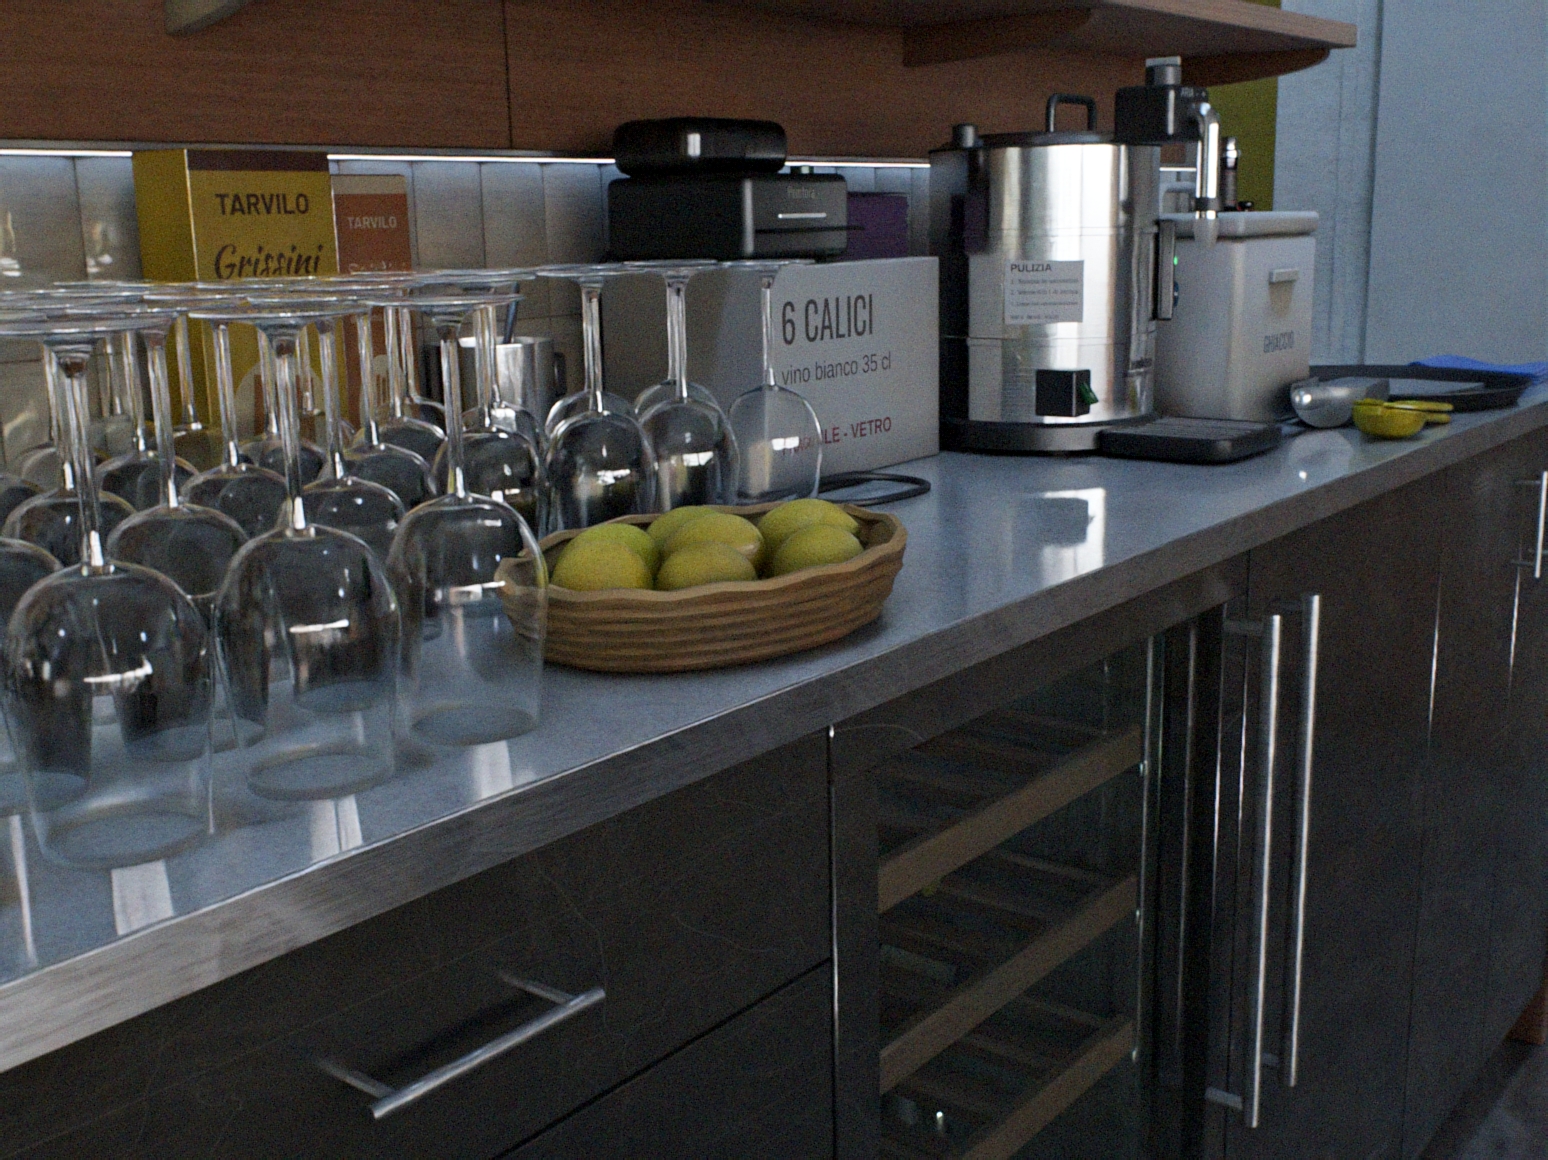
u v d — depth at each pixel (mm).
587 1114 789
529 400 1334
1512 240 2983
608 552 882
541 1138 766
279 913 610
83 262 1162
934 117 1941
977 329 1597
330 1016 660
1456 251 3050
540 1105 762
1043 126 2138
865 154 1843
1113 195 1552
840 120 1800
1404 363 3150
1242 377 1714
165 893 598
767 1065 901
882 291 1516
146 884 607
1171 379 1748
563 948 762
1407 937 1833
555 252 1510
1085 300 1564
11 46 1090
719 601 852
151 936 570
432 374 1343
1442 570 1773
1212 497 1357
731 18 1642
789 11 1699
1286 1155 1599
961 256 1596
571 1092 778
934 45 1849
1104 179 1545
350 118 1304
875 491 1423
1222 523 1249
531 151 1446
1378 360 3182
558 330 1515
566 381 1488
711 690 838
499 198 1447
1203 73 2344
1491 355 3042
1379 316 3165
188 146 1189
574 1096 780
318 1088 660
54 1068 568
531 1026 705
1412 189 3083
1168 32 1990
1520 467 1971
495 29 1408
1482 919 2085
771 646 882
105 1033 582
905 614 987
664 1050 829
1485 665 1954
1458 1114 2254
